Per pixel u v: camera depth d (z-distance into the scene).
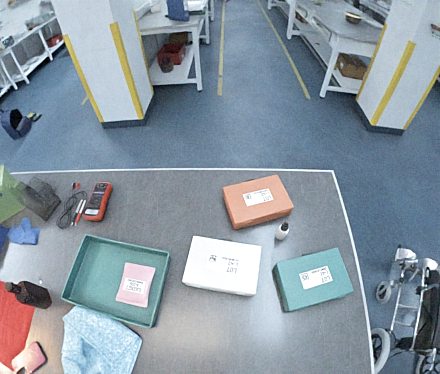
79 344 0.480
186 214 0.759
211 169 0.869
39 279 0.614
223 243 0.647
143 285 0.607
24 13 3.093
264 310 0.584
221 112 2.409
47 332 0.525
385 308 1.261
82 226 0.734
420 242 1.510
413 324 0.847
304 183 0.822
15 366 0.433
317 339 0.529
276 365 0.498
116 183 0.837
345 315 0.559
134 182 0.837
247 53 3.327
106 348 0.501
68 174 0.870
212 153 2.066
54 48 3.856
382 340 0.948
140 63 2.030
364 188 1.826
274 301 0.597
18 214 0.760
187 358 0.514
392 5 1.431
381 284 1.295
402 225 1.608
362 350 0.497
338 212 0.750
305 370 0.484
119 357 0.499
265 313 0.579
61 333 0.529
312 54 3.392
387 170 1.941
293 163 1.988
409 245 1.505
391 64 1.694
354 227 1.622
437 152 2.106
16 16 2.906
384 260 1.457
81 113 2.538
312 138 2.173
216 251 0.634
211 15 4.351
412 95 1.782
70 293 0.595
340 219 0.734
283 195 0.735
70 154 2.129
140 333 0.548
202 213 0.760
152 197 0.798
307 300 0.548
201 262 0.617
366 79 2.160
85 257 0.666
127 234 0.718
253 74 2.905
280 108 2.450
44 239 0.702
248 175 0.845
